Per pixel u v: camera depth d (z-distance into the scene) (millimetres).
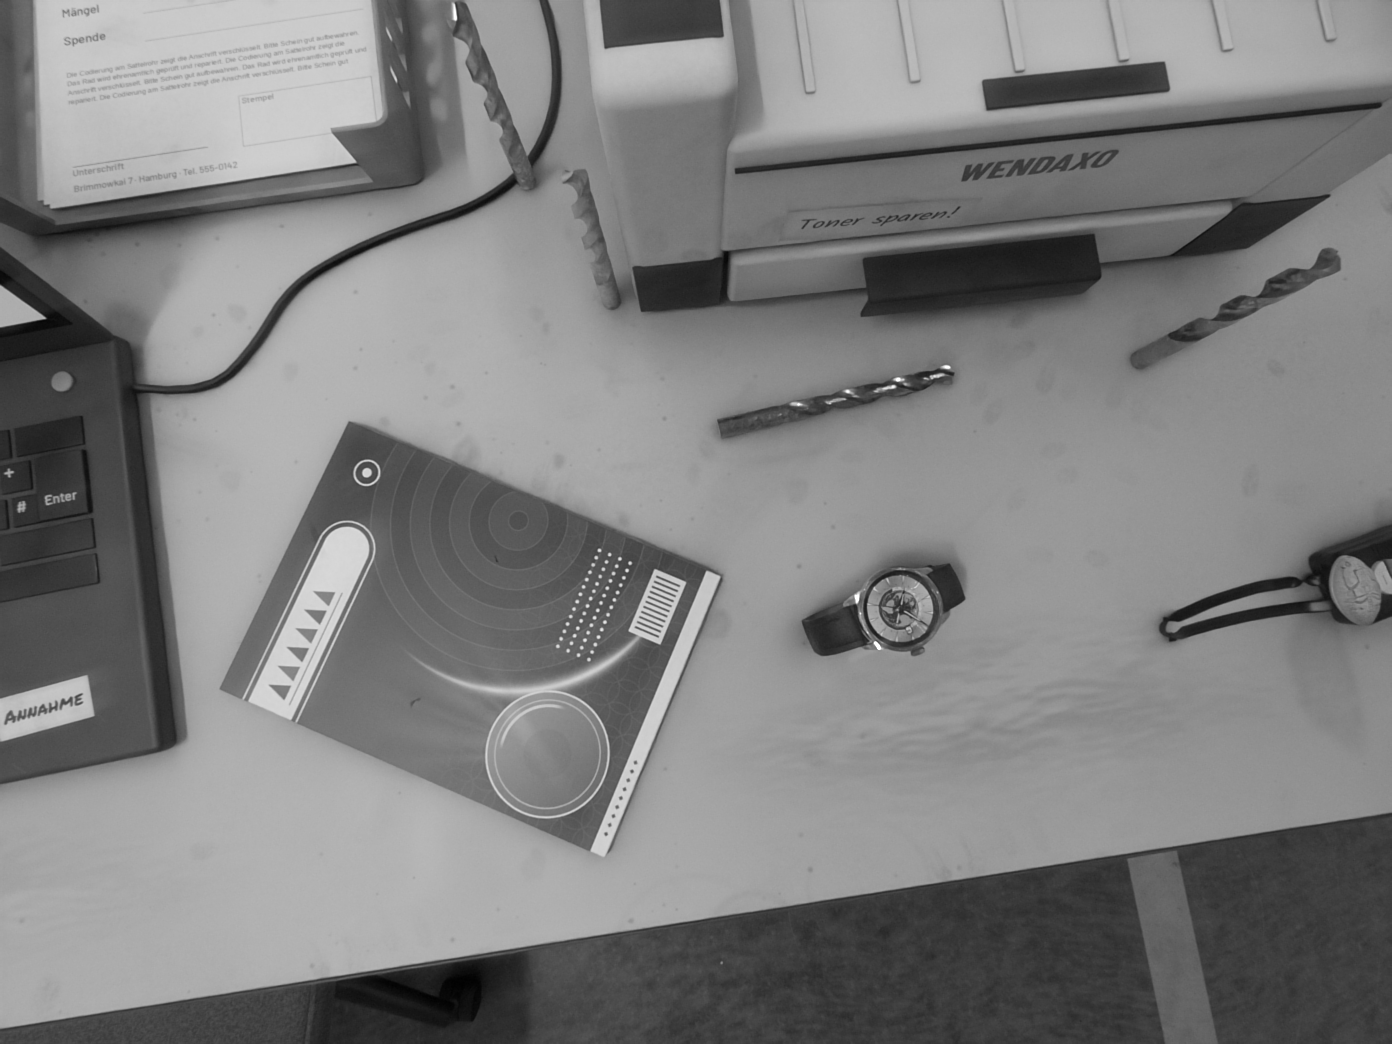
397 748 413
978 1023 1112
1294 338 450
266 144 454
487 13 473
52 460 418
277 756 419
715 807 417
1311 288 454
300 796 416
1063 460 441
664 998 1114
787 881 412
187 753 419
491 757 413
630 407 443
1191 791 419
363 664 418
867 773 419
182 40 462
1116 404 445
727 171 305
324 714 415
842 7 294
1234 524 437
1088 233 393
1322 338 450
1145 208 386
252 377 444
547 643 420
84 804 415
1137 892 1135
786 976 1118
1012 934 1127
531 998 1113
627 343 448
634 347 448
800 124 288
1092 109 291
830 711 423
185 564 431
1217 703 424
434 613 422
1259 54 292
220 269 452
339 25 463
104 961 406
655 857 413
